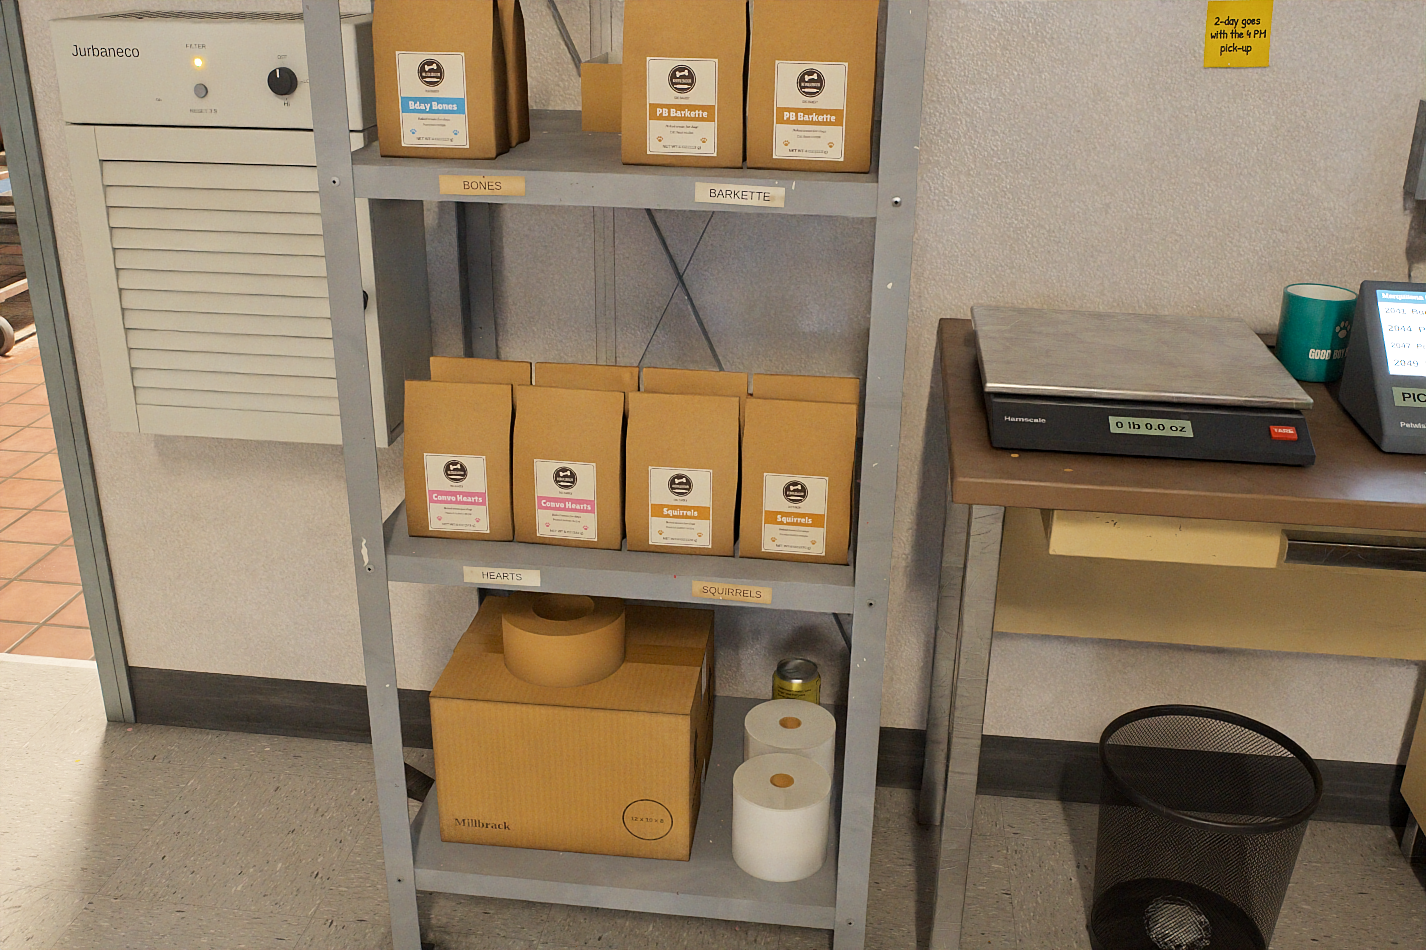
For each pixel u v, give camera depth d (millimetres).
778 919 1604
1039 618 1846
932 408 1842
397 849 1629
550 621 1635
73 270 1917
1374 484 1258
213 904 1795
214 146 1620
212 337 1721
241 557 2063
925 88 1687
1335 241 1695
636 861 1661
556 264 1829
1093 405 1341
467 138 1346
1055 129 1686
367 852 1903
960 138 1704
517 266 1837
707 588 1449
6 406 3598
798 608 1446
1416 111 1626
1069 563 1810
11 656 2380
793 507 1452
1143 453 1301
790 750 1711
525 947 1732
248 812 1982
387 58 1327
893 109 1238
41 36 1795
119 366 1745
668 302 1798
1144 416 1328
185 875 1848
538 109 1725
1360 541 1262
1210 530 1295
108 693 2176
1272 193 1683
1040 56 1656
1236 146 1667
